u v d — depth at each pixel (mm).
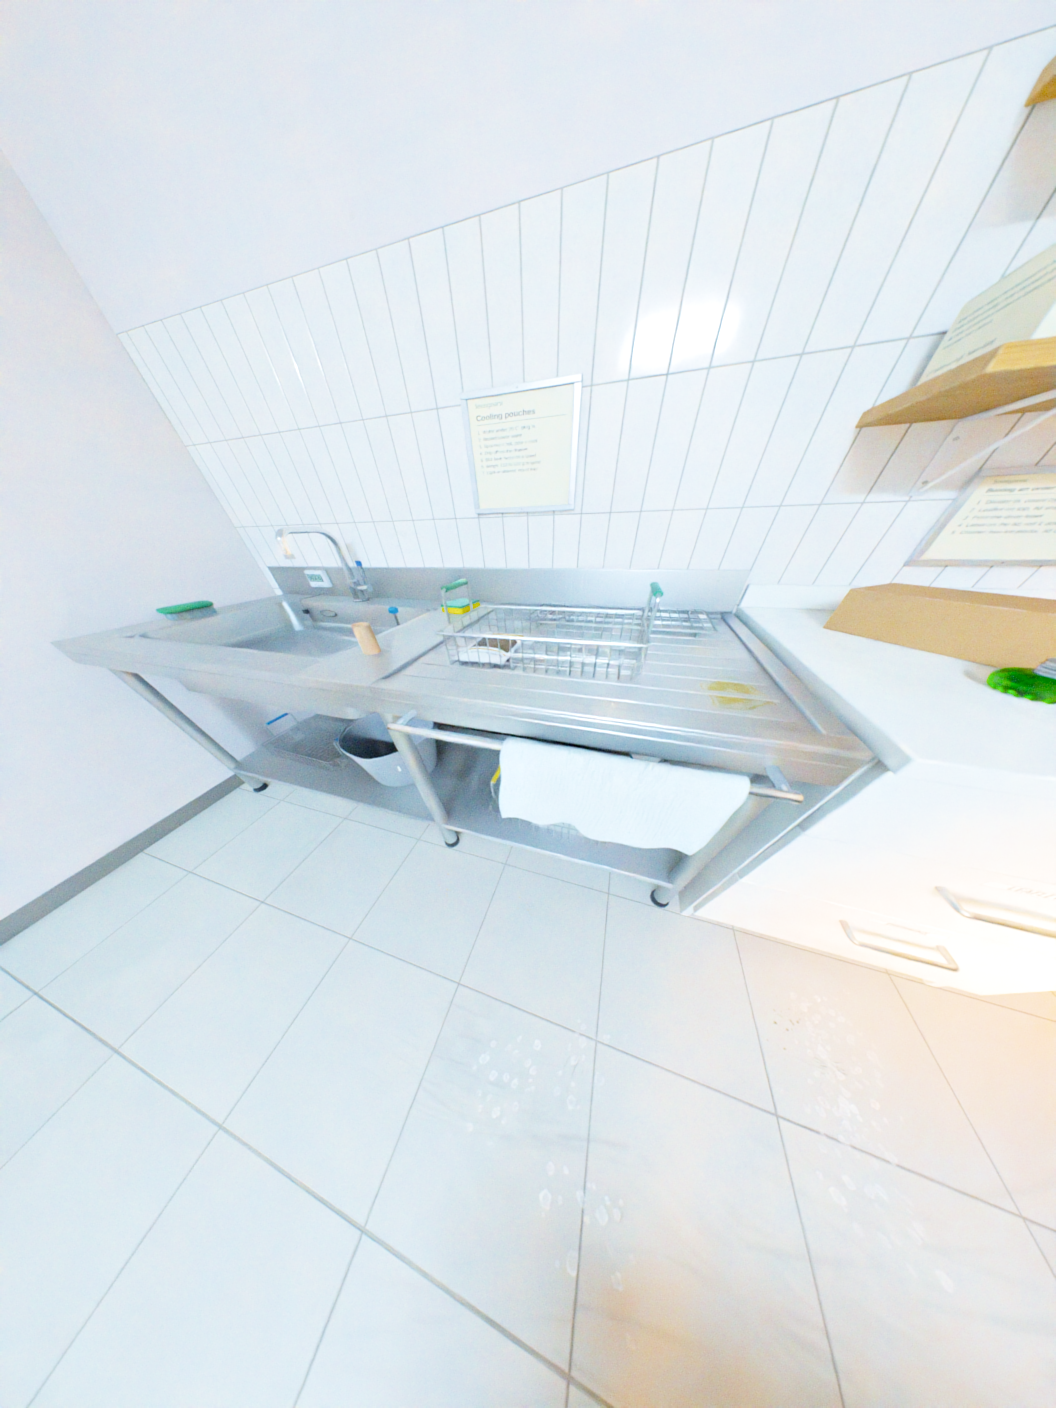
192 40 469
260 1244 438
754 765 359
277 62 461
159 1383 368
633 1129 512
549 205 477
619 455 651
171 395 829
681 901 799
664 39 378
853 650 500
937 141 374
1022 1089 537
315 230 561
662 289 499
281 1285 414
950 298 436
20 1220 458
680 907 798
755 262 460
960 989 651
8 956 750
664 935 750
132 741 926
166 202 591
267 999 668
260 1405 357
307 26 436
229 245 606
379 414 724
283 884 884
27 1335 392
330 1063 585
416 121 461
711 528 691
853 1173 473
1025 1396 351
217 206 575
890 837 374
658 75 393
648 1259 422
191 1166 494
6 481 671
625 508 711
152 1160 499
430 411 692
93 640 719
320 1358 377
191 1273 422
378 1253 430
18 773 751
